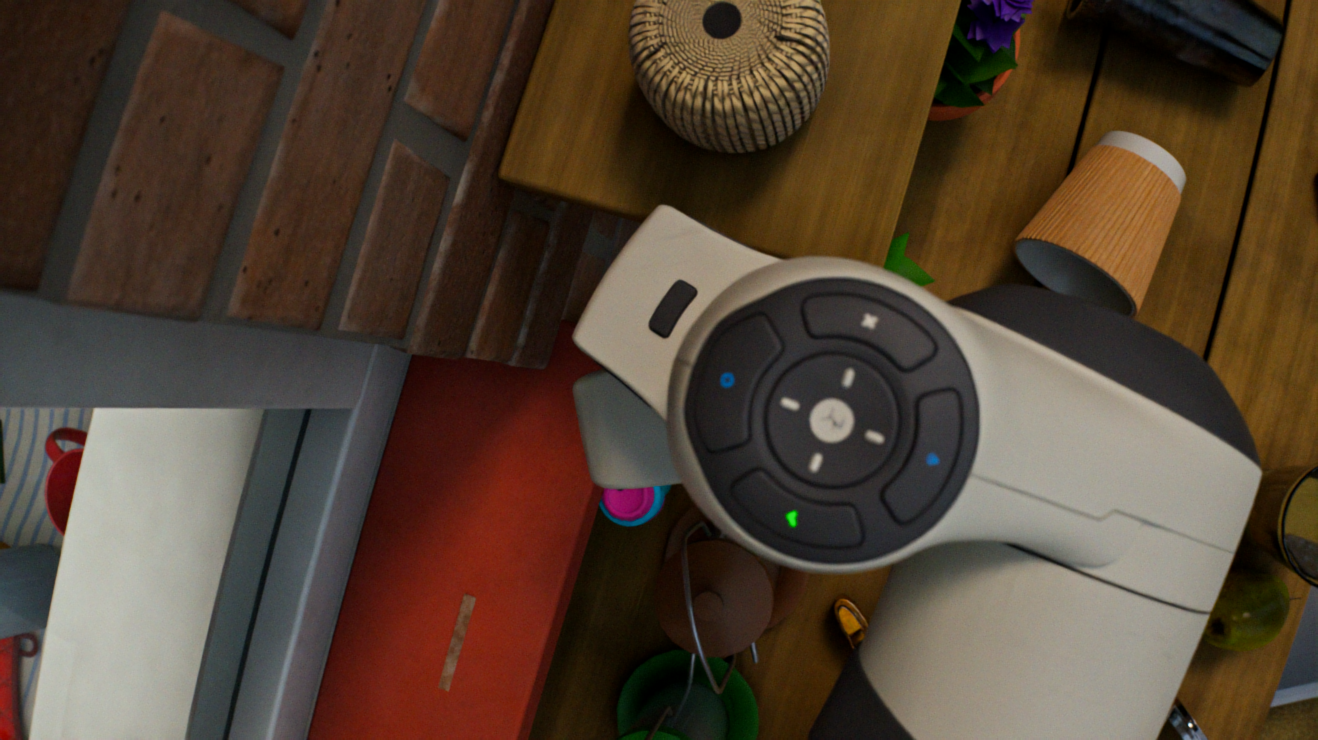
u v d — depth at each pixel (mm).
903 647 321
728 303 289
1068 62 869
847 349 270
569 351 687
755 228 473
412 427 699
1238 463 301
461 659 688
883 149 467
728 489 276
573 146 485
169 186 271
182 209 280
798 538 271
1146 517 291
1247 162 846
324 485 649
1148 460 291
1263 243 842
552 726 902
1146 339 312
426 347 480
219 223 300
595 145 484
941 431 264
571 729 900
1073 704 295
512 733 682
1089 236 767
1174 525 294
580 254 675
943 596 315
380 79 366
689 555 712
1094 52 867
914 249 880
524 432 689
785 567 879
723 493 277
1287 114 843
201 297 302
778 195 472
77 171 236
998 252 871
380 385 671
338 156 355
